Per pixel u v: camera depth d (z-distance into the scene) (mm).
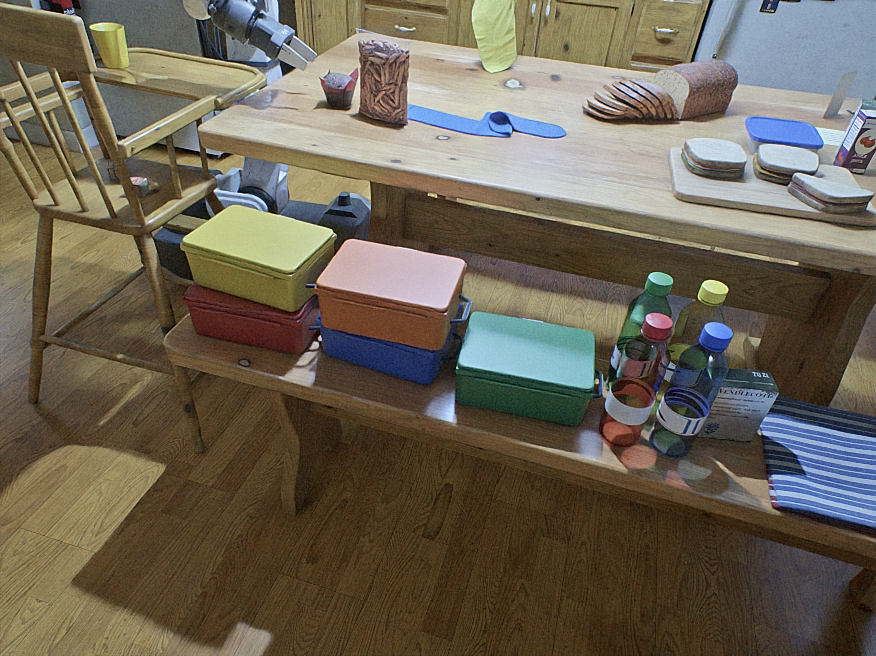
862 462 1056
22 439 1576
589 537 1441
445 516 1463
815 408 1146
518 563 1380
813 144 1270
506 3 1611
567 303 2161
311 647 1218
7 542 1360
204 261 1144
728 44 2893
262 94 1453
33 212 2434
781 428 1108
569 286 2244
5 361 1789
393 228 1673
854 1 2676
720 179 1182
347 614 1271
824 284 1503
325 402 1151
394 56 1272
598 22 3113
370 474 1545
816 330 1509
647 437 1086
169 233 2053
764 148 1222
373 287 1055
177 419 1652
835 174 1224
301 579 1324
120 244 2295
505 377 1055
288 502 1421
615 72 1742
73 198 1406
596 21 3113
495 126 1351
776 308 1575
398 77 1293
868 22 2704
